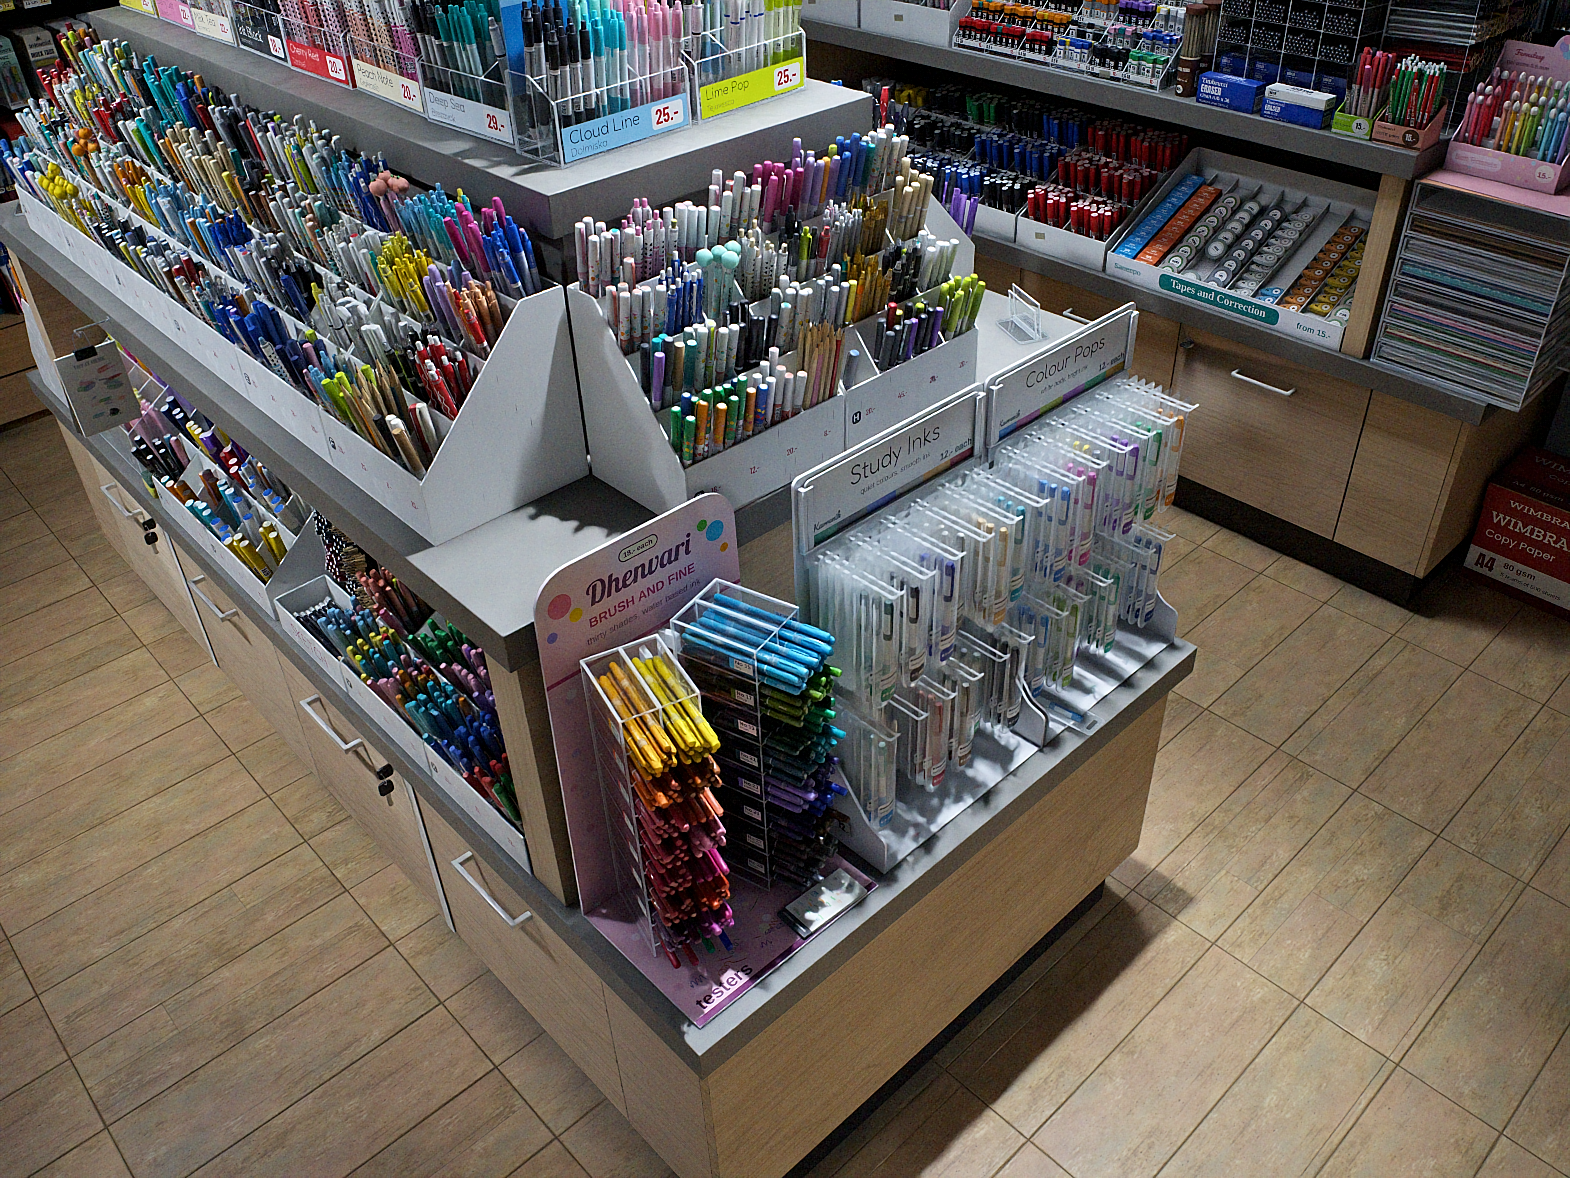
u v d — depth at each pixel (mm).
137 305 1957
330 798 2512
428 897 2138
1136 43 3052
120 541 2947
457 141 1505
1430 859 2303
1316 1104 1921
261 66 1840
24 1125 1945
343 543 1921
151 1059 2039
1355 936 2173
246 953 2209
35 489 3510
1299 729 2592
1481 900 2222
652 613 1411
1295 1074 1964
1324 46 2512
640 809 1334
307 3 1710
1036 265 3219
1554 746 2526
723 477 1425
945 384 1647
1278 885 2268
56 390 2709
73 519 3377
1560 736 2548
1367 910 2215
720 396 1392
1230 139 3196
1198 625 2875
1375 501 2820
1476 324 2486
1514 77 2422
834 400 1504
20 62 3593
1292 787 2461
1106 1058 2001
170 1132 1934
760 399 1405
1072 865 2018
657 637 1385
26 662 2885
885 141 1560
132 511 2579
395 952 2205
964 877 1744
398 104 1635
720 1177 1611
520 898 1727
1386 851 2322
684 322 1419
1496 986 2078
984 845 1692
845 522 1470
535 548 1414
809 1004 1579
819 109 1564
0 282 3678
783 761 1436
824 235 1497
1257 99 2632
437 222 1423
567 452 1500
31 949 2223
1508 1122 1884
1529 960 2116
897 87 3746
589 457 1571
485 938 1969
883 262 1575
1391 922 2192
